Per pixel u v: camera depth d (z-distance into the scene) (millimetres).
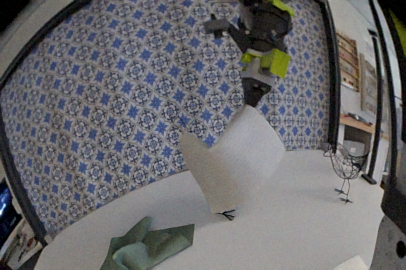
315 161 507
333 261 247
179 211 406
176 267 299
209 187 335
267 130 244
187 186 482
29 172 344
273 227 319
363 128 636
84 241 429
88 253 386
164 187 511
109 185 528
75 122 339
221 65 357
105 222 463
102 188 524
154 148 493
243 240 311
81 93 289
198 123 474
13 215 693
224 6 197
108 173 498
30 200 400
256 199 385
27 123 228
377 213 298
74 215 537
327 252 260
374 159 339
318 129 532
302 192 382
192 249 319
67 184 458
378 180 1005
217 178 294
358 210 315
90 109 338
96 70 259
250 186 300
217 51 321
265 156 267
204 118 464
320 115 487
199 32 265
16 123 191
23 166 312
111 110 366
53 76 185
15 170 284
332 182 405
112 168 490
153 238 359
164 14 198
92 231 452
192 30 256
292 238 294
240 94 428
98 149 434
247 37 135
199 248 317
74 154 400
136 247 302
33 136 275
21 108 171
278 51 106
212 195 350
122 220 442
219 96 427
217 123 486
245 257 286
